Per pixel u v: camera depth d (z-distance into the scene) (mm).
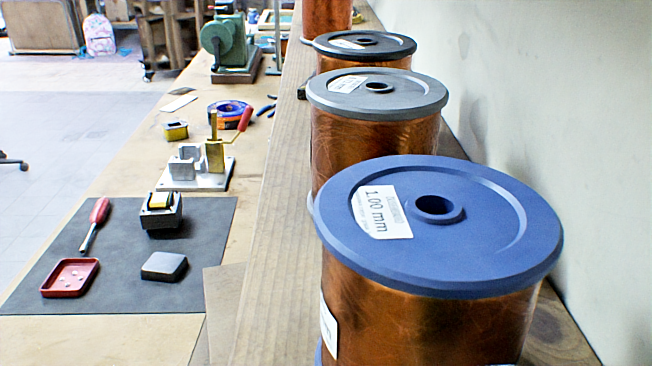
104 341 755
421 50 691
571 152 292
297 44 874
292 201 395
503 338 181
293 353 258
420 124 314
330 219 190
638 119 231
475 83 463
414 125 311
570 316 285
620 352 246
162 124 1423
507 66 387
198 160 1251
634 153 234
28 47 5591
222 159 1203
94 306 818
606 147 257
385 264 166
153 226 983
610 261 254
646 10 226
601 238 262
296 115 564
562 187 302
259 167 1279
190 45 4664
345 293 188
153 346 747
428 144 329
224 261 931
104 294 844
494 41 414
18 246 2388
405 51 433
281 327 274
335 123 317
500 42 401
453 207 201
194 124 1535
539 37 332
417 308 169
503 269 164
